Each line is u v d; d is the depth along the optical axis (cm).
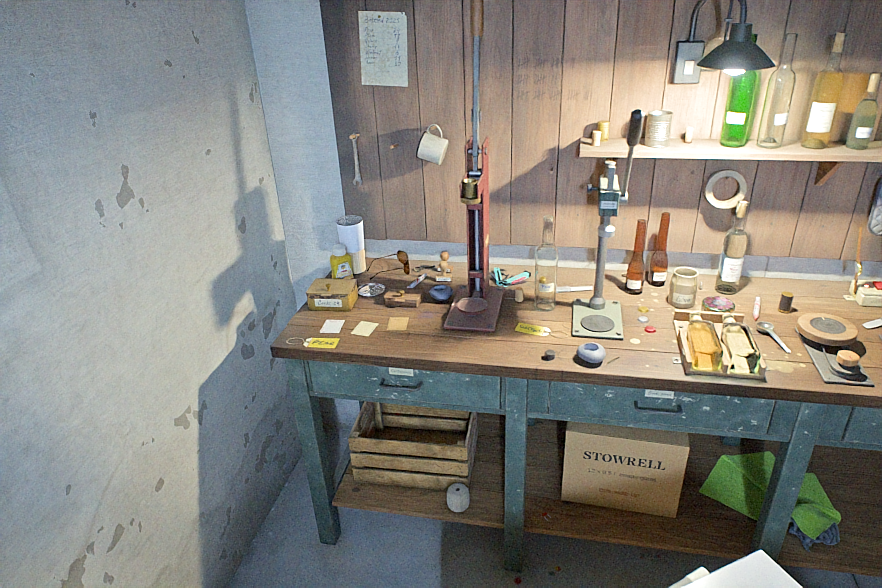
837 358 150.7
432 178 204.1
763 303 184.8
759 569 102.7
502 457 224.2
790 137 176.4
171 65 160.1
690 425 163.5
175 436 171.9
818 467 213.3
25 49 117.5
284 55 198.4
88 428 139.6
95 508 143.3
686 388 154.3
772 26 164.4
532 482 212.8
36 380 124.8
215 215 184.8
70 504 135.7
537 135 190.6
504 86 185.6
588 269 209.7
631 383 156.9
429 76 188.6
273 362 227.8
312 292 189.3
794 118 173.9
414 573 206.0
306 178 217.6
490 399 172.7
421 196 207.9
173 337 168.3
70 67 128.2
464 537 218.1
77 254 133.4
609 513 199.6
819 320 165.2
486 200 178.2
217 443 193.4
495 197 202.8
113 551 150.1
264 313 218.7
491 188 201.6
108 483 147.0
